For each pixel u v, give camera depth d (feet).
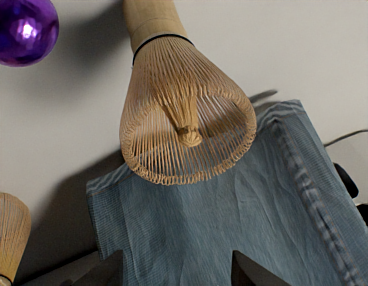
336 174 1.212
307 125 1.290
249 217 1.238
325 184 1.205
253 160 1.306
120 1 1.161
